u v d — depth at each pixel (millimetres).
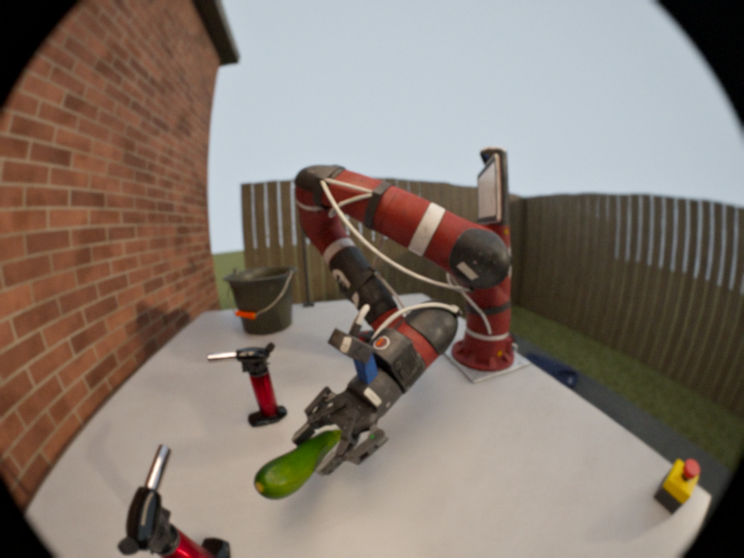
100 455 219
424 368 359
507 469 304
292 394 555
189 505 219
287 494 201
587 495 191
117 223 630
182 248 1255
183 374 588
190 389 525
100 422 301
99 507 119
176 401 466
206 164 1522
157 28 394
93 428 272
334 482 319
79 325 417
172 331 1083
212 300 1728
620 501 142
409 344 334
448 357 699
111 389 525
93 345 476
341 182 432
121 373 607
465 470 323
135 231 766
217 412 459
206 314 1135
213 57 1126
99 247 531
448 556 179
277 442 399
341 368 677
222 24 856
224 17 811
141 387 483
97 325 512
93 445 230
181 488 245
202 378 583
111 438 276
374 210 434
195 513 209
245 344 816
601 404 1157
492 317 597
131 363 686
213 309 1733
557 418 386
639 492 131
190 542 116
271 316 879
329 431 350
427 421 457
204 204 1571
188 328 941
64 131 219
